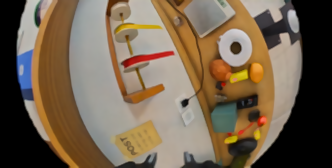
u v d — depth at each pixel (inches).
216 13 13.50
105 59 11.55
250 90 10.41
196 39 19.49
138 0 22.64
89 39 11.02
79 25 10.50
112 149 5.84
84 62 9.43
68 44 8.02
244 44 10.10
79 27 10.41
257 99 8.16
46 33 2.37
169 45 20.92
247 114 9.88
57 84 3.57
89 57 10.15
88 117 6.71
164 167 6.60
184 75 19.38
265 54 7.78
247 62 11.19
